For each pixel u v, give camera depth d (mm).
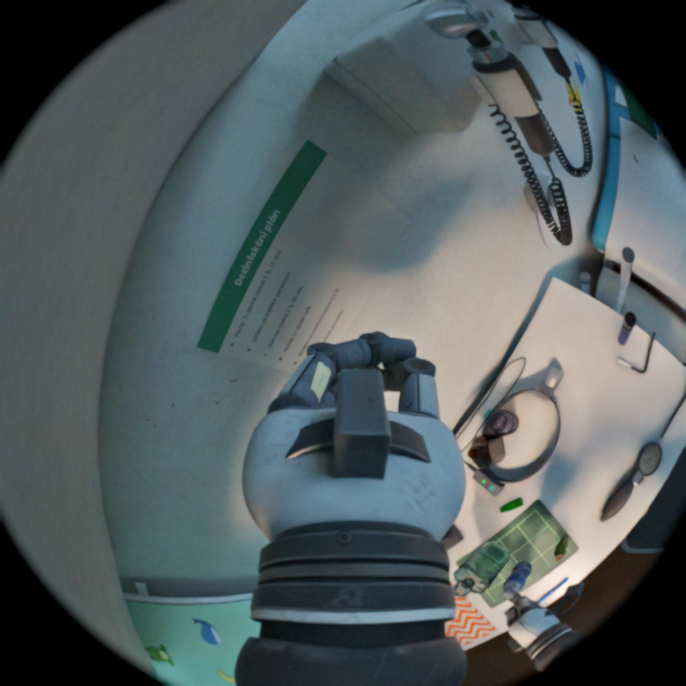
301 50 141
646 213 375
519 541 385
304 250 251
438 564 55
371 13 126
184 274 208
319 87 172
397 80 138
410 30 95
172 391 250
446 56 116
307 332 298
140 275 187
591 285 896
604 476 306
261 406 317
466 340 468
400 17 89
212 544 425
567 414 412
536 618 137
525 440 464
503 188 337
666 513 253
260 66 139
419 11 83
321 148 208
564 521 334
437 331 411
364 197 251
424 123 182
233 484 361
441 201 297
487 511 468
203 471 321
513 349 615
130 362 213
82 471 99
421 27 94
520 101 118
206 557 445
